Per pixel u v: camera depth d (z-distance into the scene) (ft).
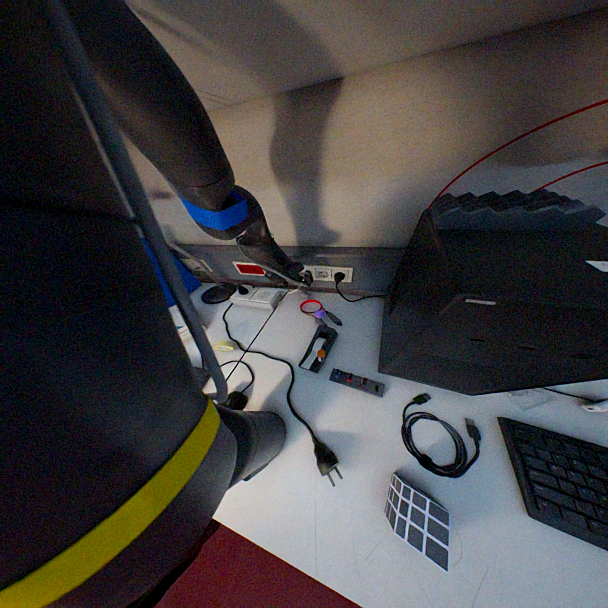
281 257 1.203
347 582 0.694
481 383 0.910
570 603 0.620
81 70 0.175
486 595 0.646
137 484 0.216
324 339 1.448
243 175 1.448
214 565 2.162
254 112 1.101
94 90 0.184
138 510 0.221
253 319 1.963
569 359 0.543
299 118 1.073
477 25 0.628
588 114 0.816
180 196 0.661
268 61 0.677
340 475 0.871
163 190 1.773
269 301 1.946
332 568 0.721
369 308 1.906
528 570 0.675
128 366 0.175
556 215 0.636
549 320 0.440
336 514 0.829
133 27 0.289
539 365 0.618
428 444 0.989
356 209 1.451
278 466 0.982
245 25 0.494
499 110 0.868
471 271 0.522
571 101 0.799
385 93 0.911
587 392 1.102
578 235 0.625
